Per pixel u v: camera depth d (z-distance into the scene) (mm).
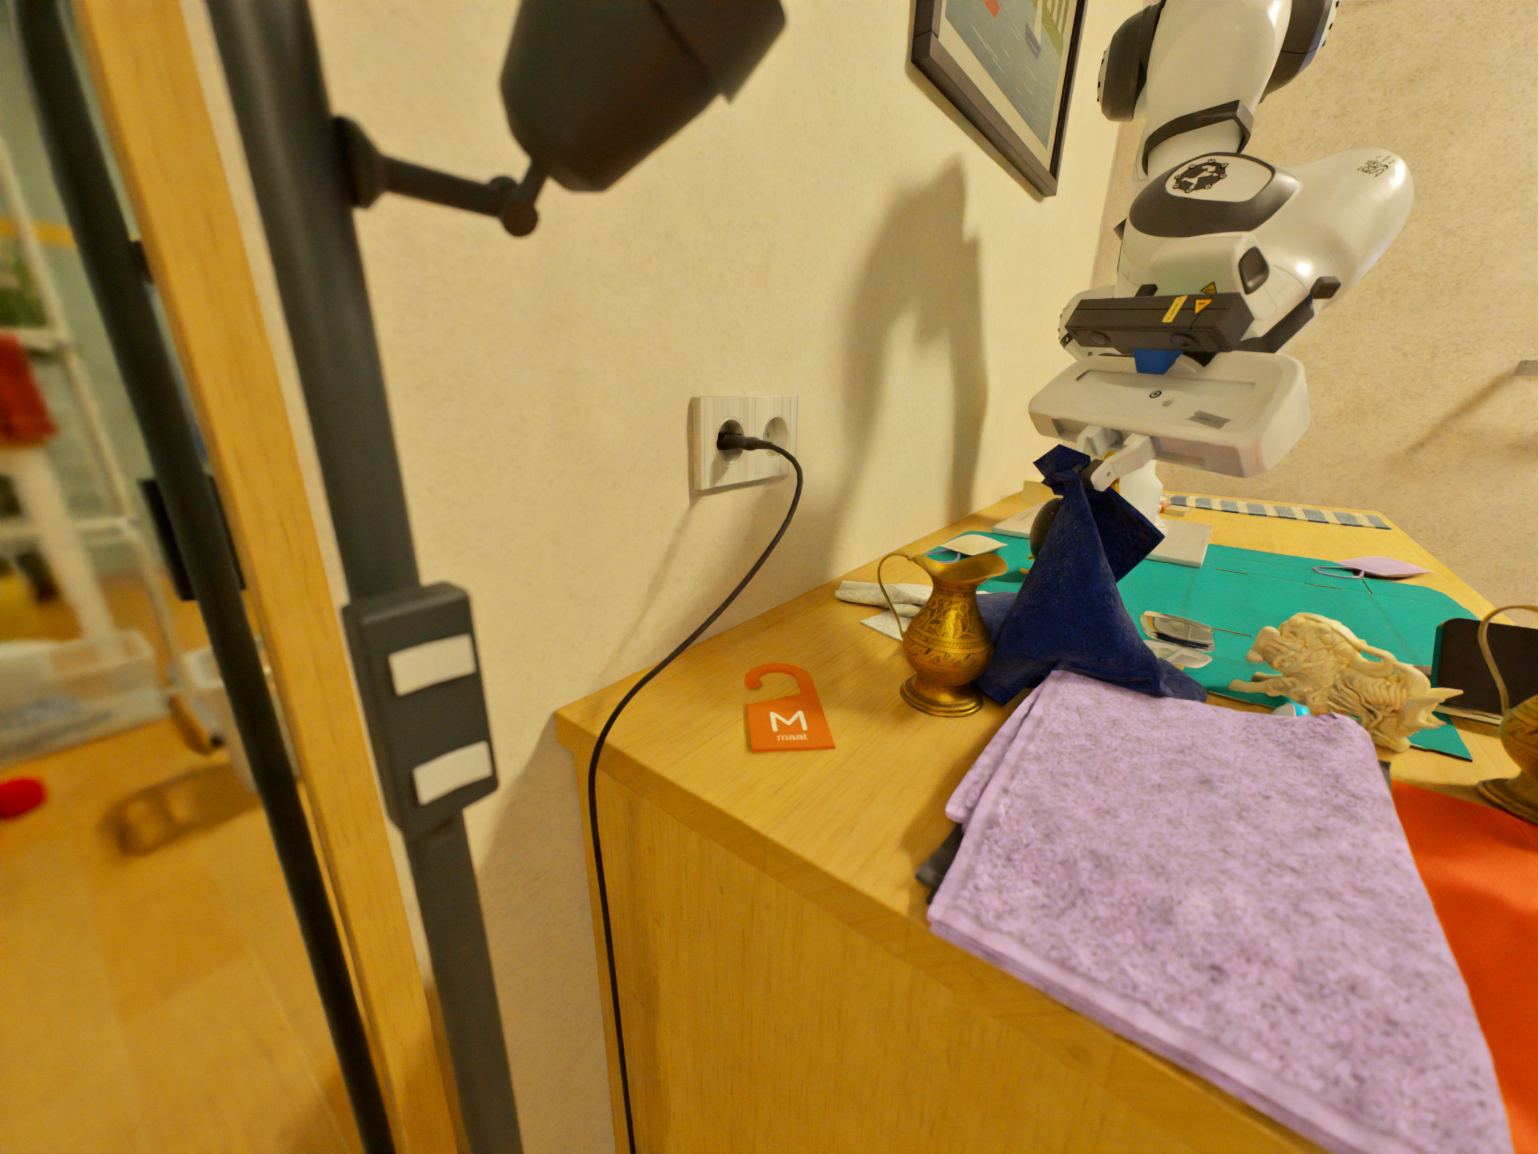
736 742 423
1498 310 1227
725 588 602
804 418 651
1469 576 1336
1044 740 377
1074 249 1399
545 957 507
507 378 376
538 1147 550
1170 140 601
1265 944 240
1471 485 1302
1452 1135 191
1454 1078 203
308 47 147
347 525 176
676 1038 488
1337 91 1285
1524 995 256
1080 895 273
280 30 141
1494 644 463
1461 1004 222
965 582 427
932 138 748
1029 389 1338
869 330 723
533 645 434
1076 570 454
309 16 147
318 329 159
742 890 380
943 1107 317
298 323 158
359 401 168
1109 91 726
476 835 427
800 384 632
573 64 162
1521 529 1277
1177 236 484
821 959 349
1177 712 406
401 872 388
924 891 301
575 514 440
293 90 145
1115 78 711
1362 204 432
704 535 560
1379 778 331
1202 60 557
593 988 566
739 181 500
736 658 550
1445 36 1187
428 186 176
